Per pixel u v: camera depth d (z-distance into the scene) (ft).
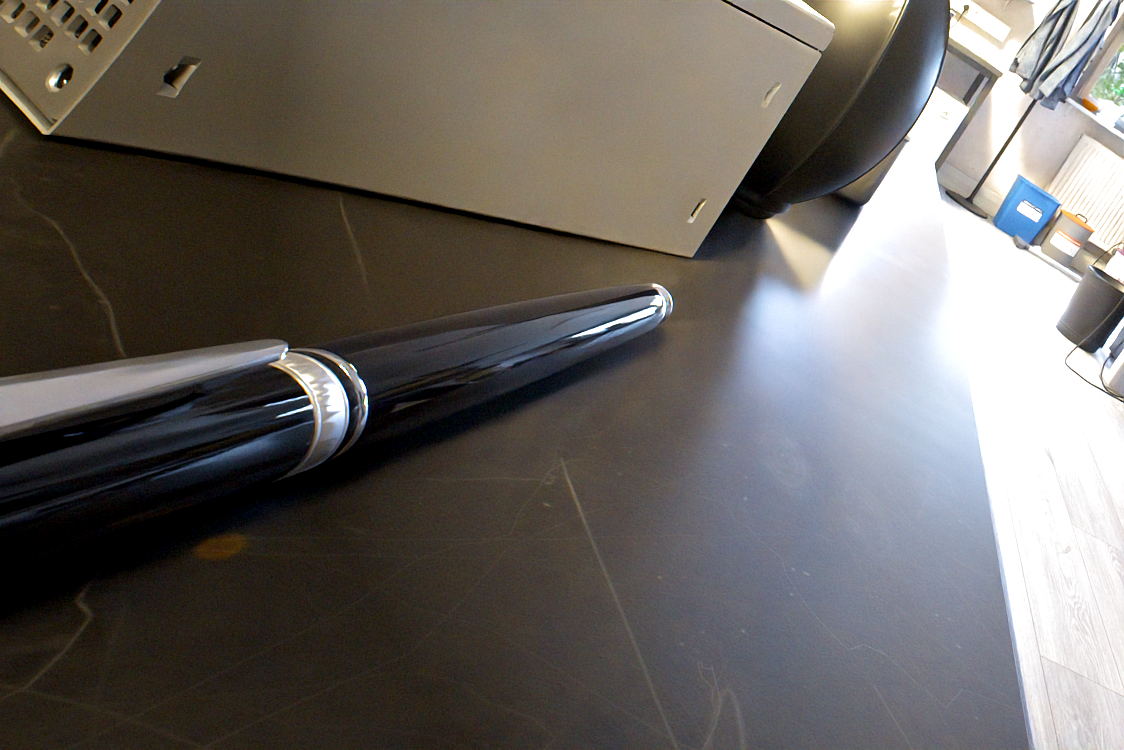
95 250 0.398
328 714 0.281
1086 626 6.276
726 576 0.430
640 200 0.670
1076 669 5.717
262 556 0.311
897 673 0.442
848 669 0.424
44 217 0.404
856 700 0.409
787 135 0.858
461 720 0.297
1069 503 8.033
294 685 0.283
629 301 0.530
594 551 0.394
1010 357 10.988
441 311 0.481
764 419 0.582
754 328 0.695
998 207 20.088
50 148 0.443
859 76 0.851
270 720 0.274
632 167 0.651
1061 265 18.913
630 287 0.547
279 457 0.312
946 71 19.442
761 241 0.884
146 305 0.382
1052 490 8.061
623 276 0.643
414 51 0.514
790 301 0.789
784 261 0.872
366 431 0.345
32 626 0.275
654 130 0.648
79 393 0.263
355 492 0.350
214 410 0.296
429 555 0.344
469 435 0.412
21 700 0.262
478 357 0.399
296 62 0.480
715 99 0.670
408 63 0.515
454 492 0.377
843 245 1.041
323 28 0.480
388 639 0.308
